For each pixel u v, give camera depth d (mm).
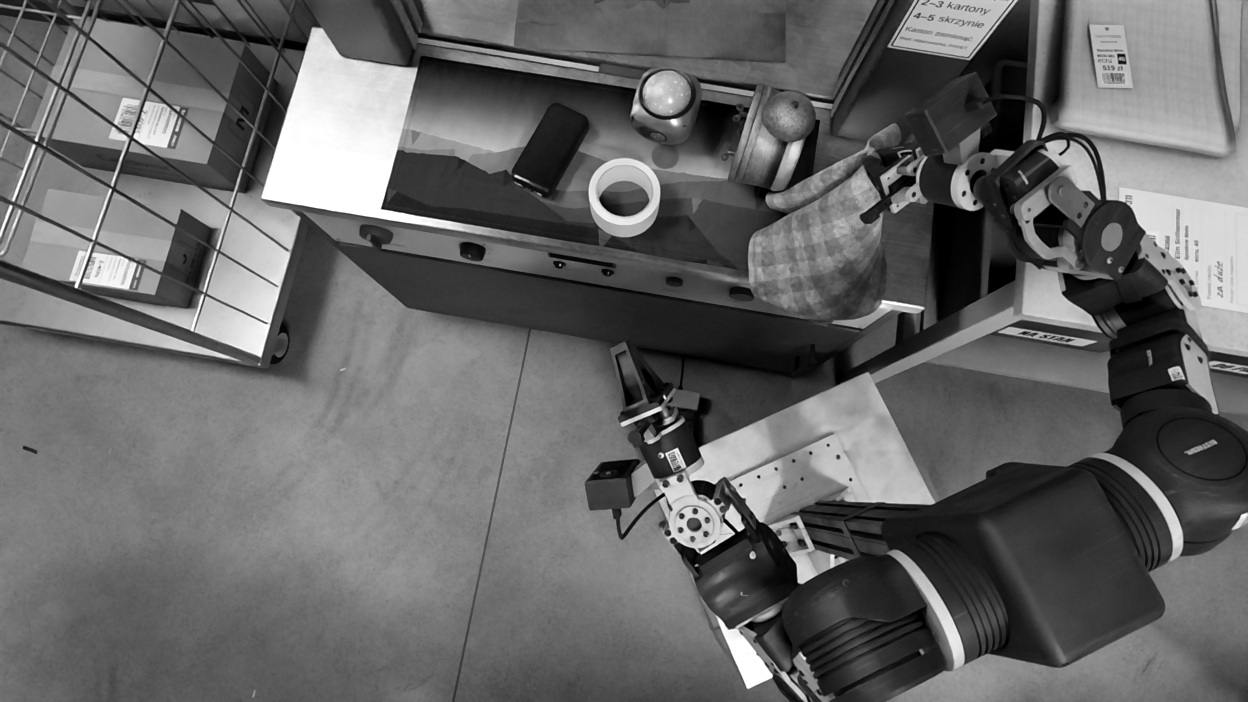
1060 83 964
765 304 1204
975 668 1672
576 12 1117
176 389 1785
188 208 1711
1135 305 725
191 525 1716
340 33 1032
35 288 1022
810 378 1813
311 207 1046
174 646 1659
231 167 1652
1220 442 572
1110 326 746
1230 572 1726
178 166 1610
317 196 1048
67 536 1707
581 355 1817
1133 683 1670
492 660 1661
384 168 1059
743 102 1090
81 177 1724
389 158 1063
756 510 1271
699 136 1076
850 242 899
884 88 941
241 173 1462
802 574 1249
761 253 1024
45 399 1775
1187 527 560
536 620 1681
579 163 1063
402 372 1801
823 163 1071
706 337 1494
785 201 982
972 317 1110
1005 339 1411
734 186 1059
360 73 1092
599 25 1113
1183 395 626
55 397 1776
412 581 1696
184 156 1567
